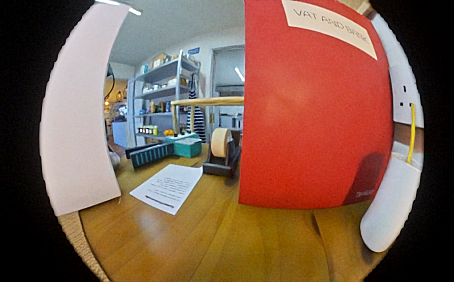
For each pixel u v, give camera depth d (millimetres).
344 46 60
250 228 96
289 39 82
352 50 57
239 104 467
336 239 53
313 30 69
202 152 329
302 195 111
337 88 79
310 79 87
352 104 76
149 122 1868
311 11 59
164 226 85
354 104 75
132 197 111
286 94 97
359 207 76
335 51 68
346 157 88
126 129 2689
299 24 72
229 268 52
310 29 70
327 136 92
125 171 170
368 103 66
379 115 60
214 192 157
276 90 99
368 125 71
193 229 90
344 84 75
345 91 76
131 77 1827
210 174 209
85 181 53
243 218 111
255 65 99
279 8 71
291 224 94
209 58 1330
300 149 103
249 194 128
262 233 88
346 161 88
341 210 89
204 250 68
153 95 1425
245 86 106
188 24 996
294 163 107
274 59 92
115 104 5038
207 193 154
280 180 115
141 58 1584
